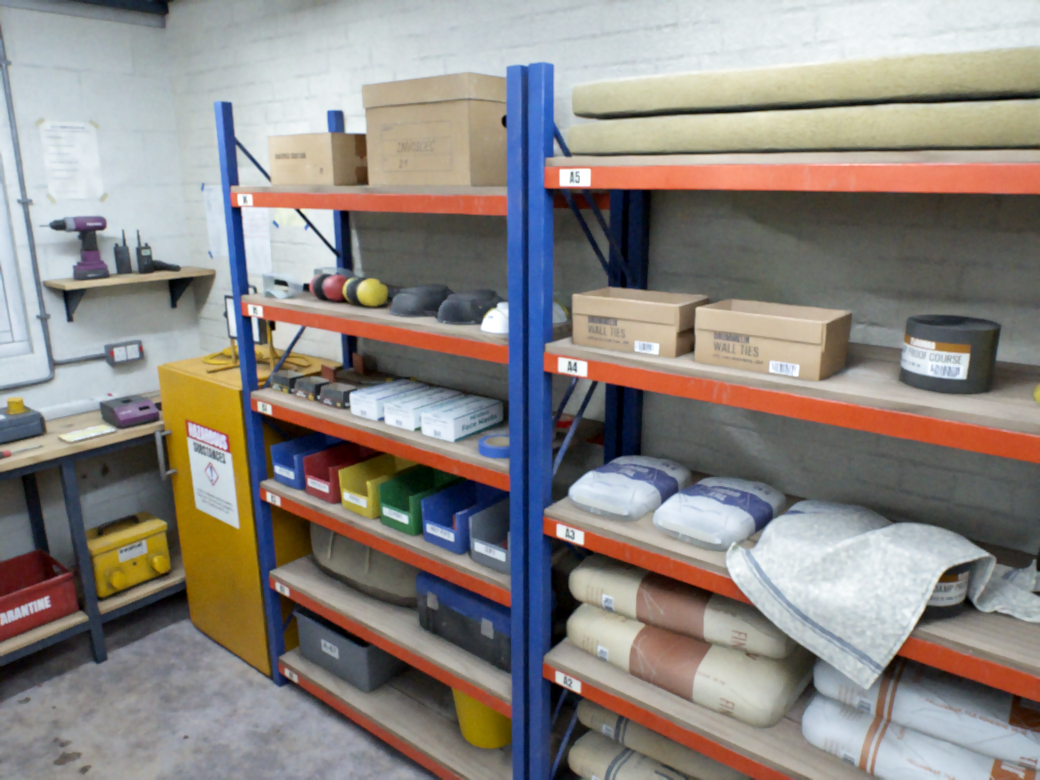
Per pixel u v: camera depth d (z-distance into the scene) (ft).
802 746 5.278
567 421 7.073
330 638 8.737
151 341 11.180
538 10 6.807
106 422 9.835
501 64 7.179
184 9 10.214
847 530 5.025
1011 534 5.306
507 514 7.143
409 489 7.782
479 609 7.092
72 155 9.938
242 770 7.958
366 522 7.569
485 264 7.818
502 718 7.549
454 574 6.797
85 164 10.080
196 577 10.076
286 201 7.196
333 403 7.727
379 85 6.438
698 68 6.014
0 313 9.673
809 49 5.475
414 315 6.727
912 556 4.417
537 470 5.906
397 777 7.877
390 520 7.433
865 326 5.636
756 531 5.424
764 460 6.358
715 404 6.533
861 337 5.670
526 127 5.387
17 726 8.565
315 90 8.892
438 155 6.193
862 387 4.449
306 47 8.836
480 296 6.500
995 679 4.142
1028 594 4.557
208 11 9.884
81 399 10.534
